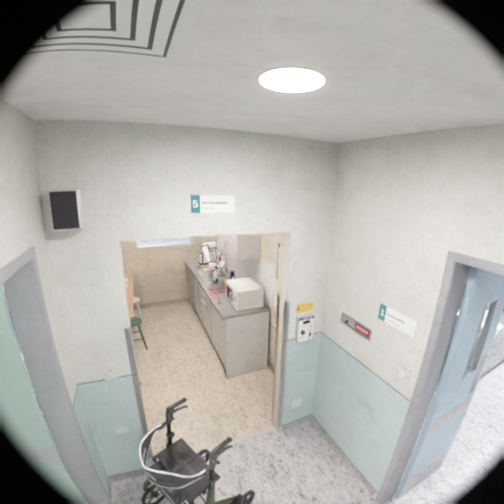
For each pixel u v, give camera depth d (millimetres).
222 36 580
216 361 3798
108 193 1525
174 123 1544
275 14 488
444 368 1603
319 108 1170
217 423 2761
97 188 1493
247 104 1151
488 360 3252
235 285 3470
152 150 1567
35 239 1263
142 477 2098
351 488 2079
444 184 1382
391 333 1796
